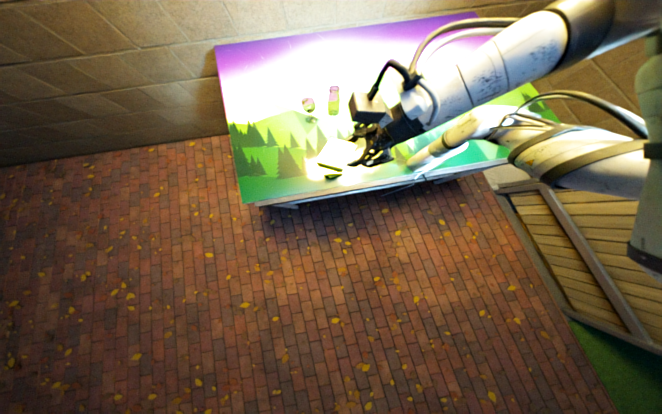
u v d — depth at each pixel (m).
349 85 0.731
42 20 0.663
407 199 1.476
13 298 1.281
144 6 0.673
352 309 1.258
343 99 0.712
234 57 0.773
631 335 0.978
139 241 1.391
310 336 1.215
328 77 0.742
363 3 0.786
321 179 0.619
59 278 1.316
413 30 0.816
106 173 1.543
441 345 1.200
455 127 0.386
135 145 1.576
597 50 0.123
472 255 1.360
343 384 1.146
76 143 1.409
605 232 0.971
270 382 1.147
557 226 1.173
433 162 0.522
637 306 0.937
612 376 1.153
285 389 1.137
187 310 1.258
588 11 0.104
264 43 0.796
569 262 1.166
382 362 1.175
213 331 1.223
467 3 0.861
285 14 0.778
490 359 1.177
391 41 0.798
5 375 1.159
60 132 1.258
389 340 1.207
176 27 0.756
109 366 1.171
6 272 1.328
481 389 1.135
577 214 1.159
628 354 1.185
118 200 1.478
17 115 1.057
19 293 1.291
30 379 1.154
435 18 0.838
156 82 0.997
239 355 1.186
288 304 1.272
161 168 1.560
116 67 0.879
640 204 0.134
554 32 0.109
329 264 1.339
